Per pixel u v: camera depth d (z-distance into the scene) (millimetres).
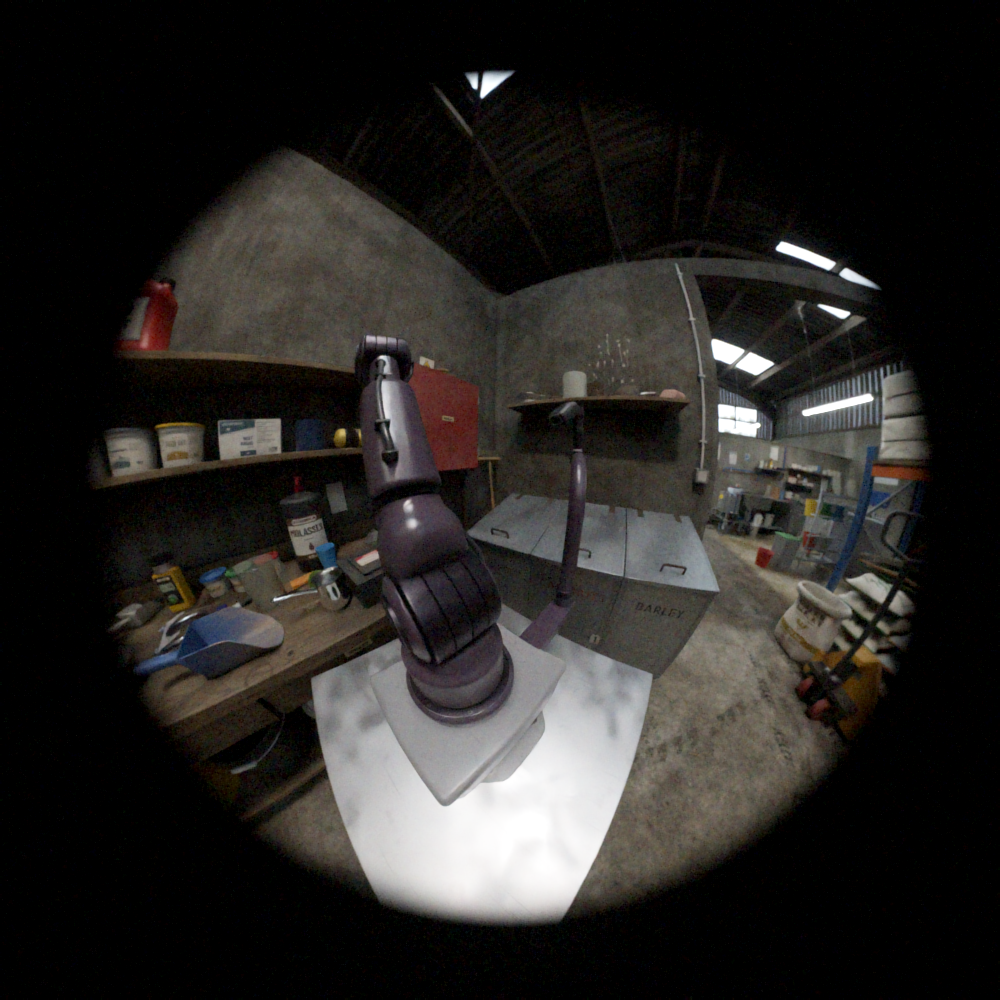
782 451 1758
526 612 1007
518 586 1001
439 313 887
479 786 90
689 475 910
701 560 596
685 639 531
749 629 639
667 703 480
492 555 1059
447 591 108
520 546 957
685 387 801
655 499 1067
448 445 942
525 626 430
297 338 339
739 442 2450
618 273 745
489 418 1565
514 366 1418
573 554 269
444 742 88
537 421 1425
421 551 107
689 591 516
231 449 202
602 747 132
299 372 329
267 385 300
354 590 373
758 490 2303
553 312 1117
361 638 293
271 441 312
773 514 2078
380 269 468
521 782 97
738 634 657
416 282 666
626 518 1027
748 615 753
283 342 299
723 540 2186
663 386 883
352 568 395
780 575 946
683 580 550
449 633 96
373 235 324
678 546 713
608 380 1072
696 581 521
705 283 472
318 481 576
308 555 418
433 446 860
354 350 568
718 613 924
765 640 482
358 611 341
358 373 156
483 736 99
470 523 1534
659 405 837
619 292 809
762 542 1788
